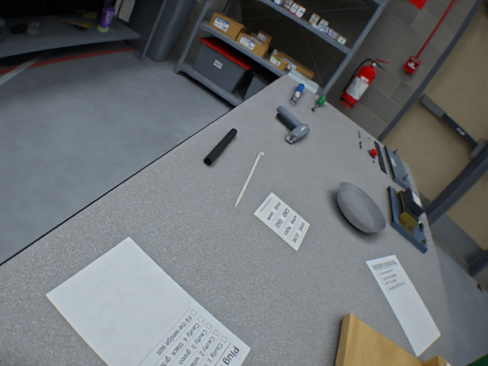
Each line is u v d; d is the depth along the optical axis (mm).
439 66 1961
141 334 273
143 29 2662
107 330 262
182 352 273
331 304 400
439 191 2381
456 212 2329
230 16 2753
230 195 508
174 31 2612
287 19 2501
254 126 759
